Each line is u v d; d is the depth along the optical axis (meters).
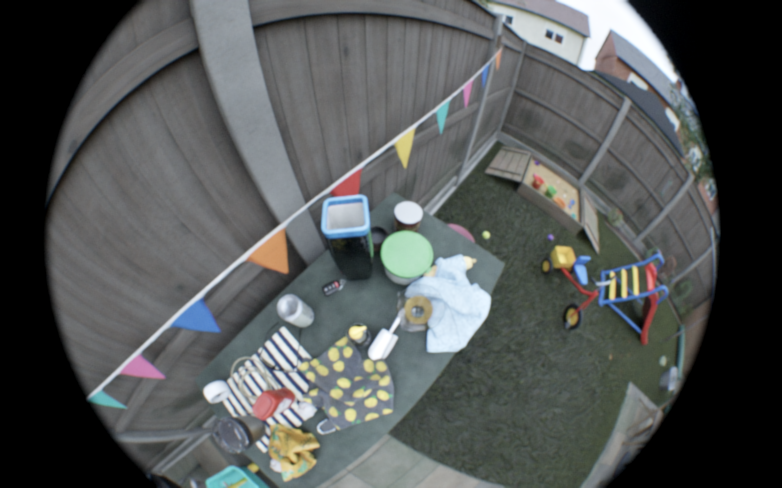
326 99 0.483
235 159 0.384
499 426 0.893
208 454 0.558
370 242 0.467
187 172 0.295
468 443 0.850
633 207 1.549
